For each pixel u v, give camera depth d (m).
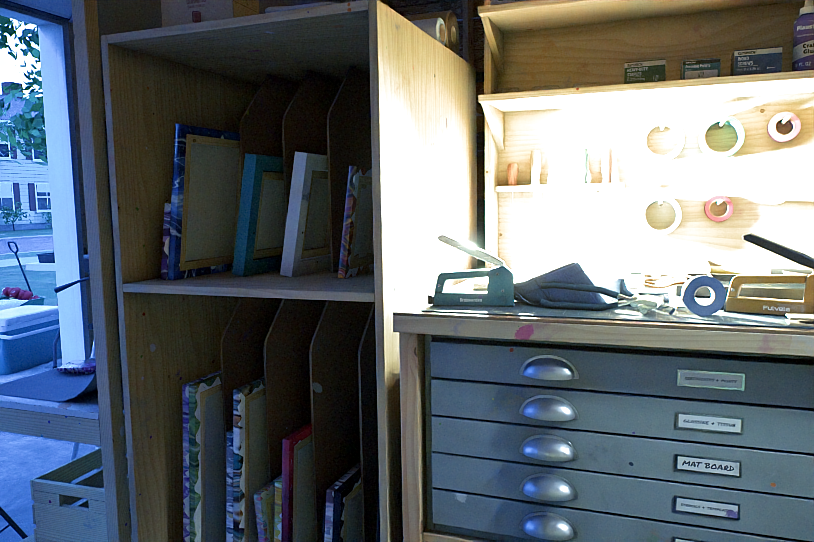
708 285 1.103
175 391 1.648
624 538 1.148
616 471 1.141
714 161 1.649
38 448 3.044
